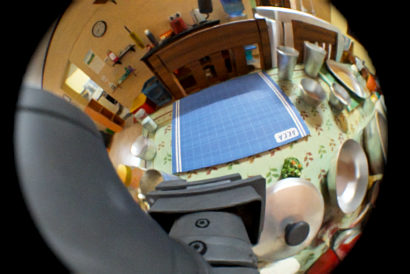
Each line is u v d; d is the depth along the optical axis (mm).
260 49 262
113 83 1336
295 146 174
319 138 148
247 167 205
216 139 251
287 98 213
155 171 196
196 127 289
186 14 753
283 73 221
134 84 1586
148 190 191
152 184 207
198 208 58
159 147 327
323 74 168
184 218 55
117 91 1582
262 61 300
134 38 826
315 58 130
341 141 106
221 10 712
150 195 79
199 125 288
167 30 927
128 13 495
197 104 326
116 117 2105
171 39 818
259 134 213
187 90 1540
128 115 2340
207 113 294
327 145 131
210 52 280
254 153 203
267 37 205
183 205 64
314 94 176
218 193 73
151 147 297
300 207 74
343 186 66
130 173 204
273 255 58
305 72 209
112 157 1921
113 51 912
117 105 2832
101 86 1336
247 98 263
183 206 63
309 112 179
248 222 72
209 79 1440
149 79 1556
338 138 114
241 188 71
